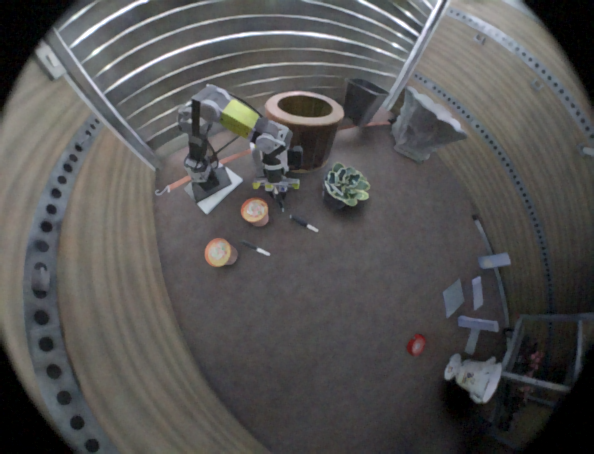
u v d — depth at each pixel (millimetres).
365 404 284
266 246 469
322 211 528
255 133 273
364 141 708
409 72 564
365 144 699
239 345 352
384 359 355
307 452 179
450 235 554
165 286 380
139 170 410
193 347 326
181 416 120
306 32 314
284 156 335
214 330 359
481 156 479
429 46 321
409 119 528
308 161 524
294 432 230
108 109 170
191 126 227
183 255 429
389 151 706
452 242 541
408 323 403
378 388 310
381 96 521
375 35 343
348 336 386
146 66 176
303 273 449
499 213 473
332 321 402
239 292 411
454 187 698
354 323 402
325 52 434
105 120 196
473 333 367
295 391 307
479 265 510
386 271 469
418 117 453
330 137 466
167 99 340
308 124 356
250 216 407
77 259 105
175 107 392
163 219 464
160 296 335
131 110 266
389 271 470
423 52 386
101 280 155
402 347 370
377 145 711
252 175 560
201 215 485
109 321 132
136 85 206
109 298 159
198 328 353
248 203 436
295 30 297
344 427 241
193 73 314
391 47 414
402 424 216
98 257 166
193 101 175
